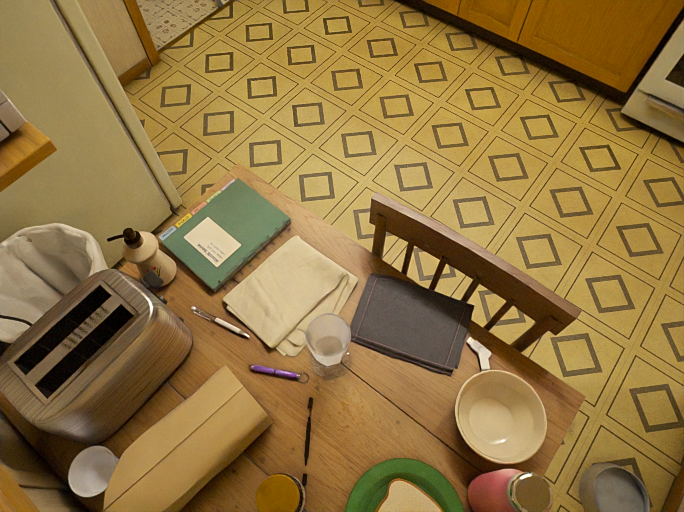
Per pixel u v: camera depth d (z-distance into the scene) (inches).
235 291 37.83
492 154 82.71
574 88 90.32
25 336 29.02
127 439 33.12
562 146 83.43
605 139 84.12
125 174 63.17
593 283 70.65
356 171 81.24
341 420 33.60
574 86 90.58
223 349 36.18
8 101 26.74
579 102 88.53
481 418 33.32
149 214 71.46
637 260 72.41
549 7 81.62
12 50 43.41
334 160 82.45
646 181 79.59
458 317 36.65
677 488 56.31
